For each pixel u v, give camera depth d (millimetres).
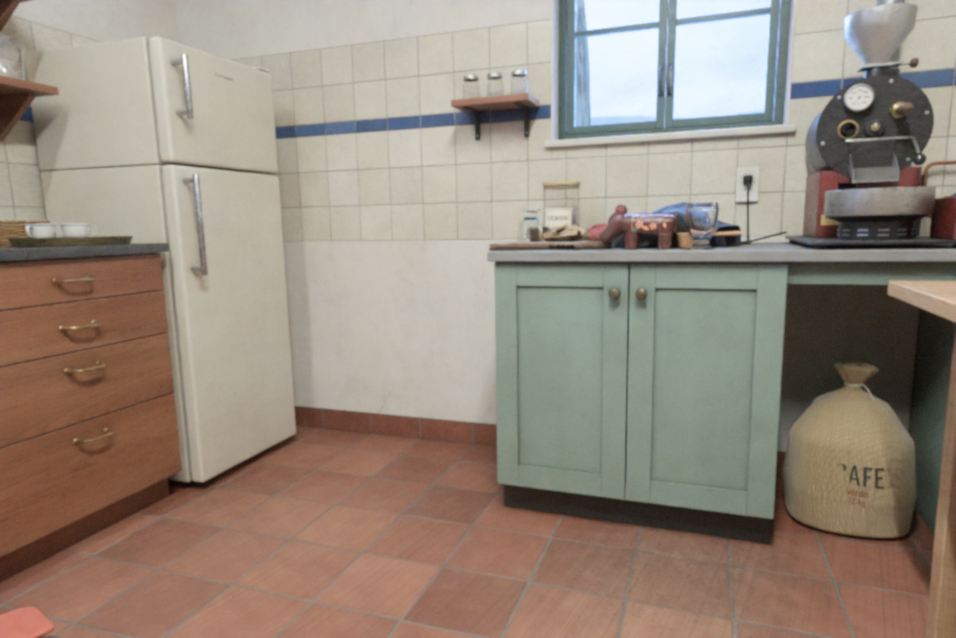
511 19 2386
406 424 2819
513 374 1966
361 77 2629
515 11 2377
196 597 1642
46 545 1853
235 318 2395
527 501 2095
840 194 1645
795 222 2171
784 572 1707
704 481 1827
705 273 1730
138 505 2147
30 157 2294
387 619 1532
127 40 2072
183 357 2206
